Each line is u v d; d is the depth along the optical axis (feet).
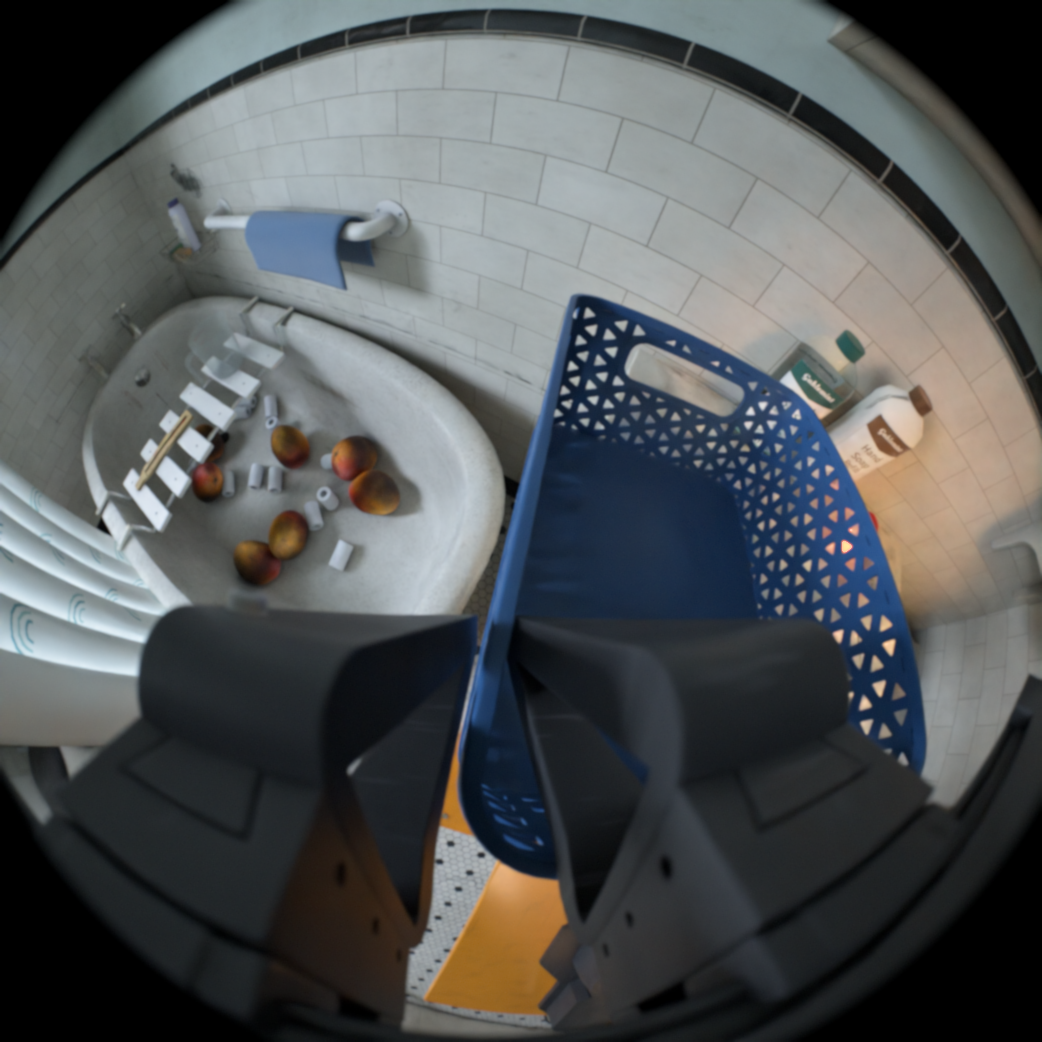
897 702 0.312
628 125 0.730
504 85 0.687
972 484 0.927
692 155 0.742
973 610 1.421
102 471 1.740
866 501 1.601
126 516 1.712
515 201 1.211
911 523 1.449
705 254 1.086
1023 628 0.816
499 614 0.242
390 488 3.063
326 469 3.358
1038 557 0.536
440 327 2.198
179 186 1.222
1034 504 0.573
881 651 0.384
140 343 2.158
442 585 1.891
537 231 1.325
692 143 0.699
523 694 0.224
